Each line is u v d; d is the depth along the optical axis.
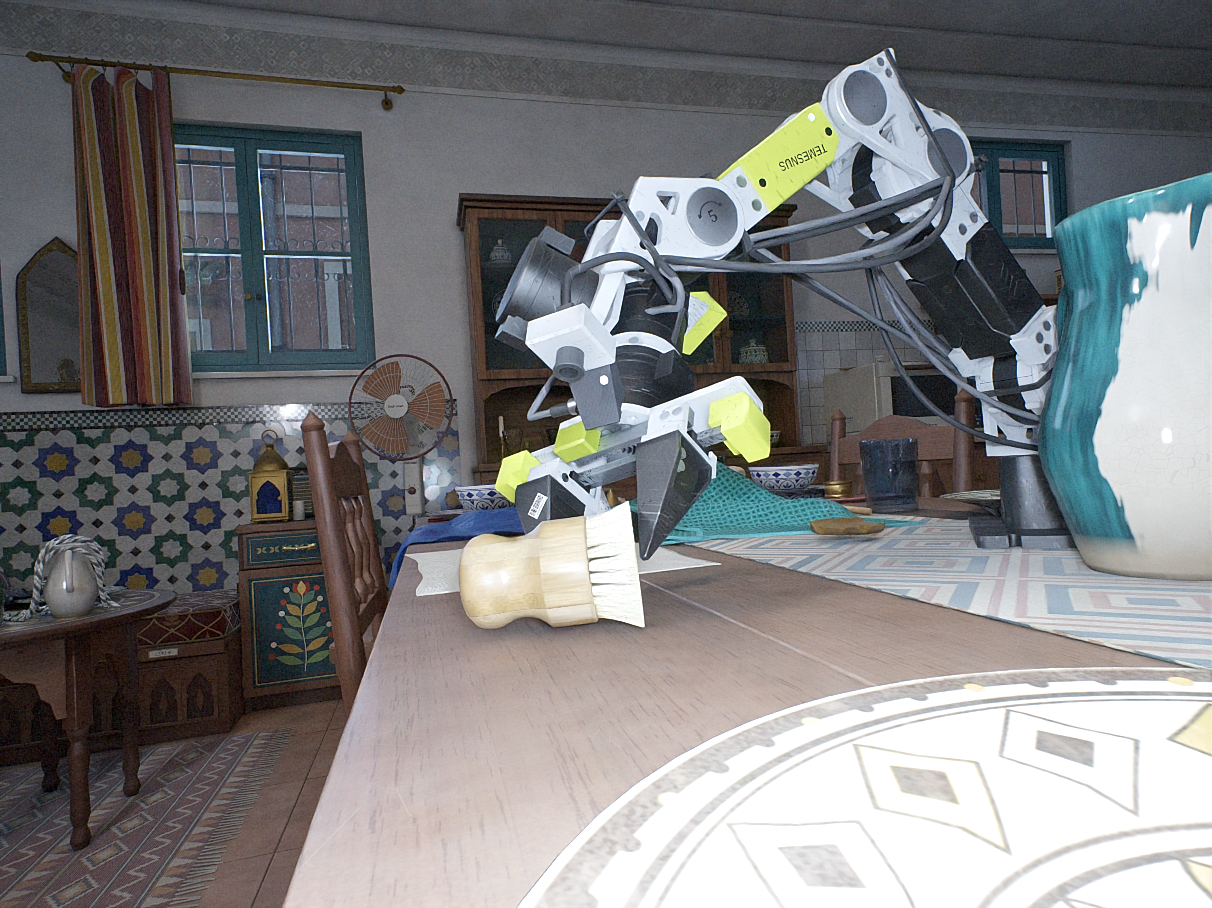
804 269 0.403
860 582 0.416
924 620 0.322
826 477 3.662
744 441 0.362
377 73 3.300
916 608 0.348
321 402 3.194
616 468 0.401
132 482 3.004
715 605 0.384
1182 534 0.365
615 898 0.094
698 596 0.413
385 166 3.296
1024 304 0.536
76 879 1.583
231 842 1.698
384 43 3.312
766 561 0.527
